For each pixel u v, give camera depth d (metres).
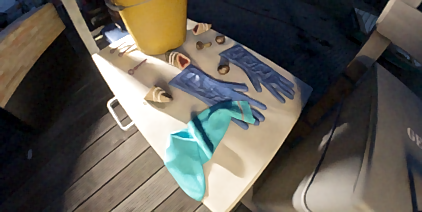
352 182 0.146
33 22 0.625
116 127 0.922
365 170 0.134
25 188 0.576
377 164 0.131
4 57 0.459
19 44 0.549
